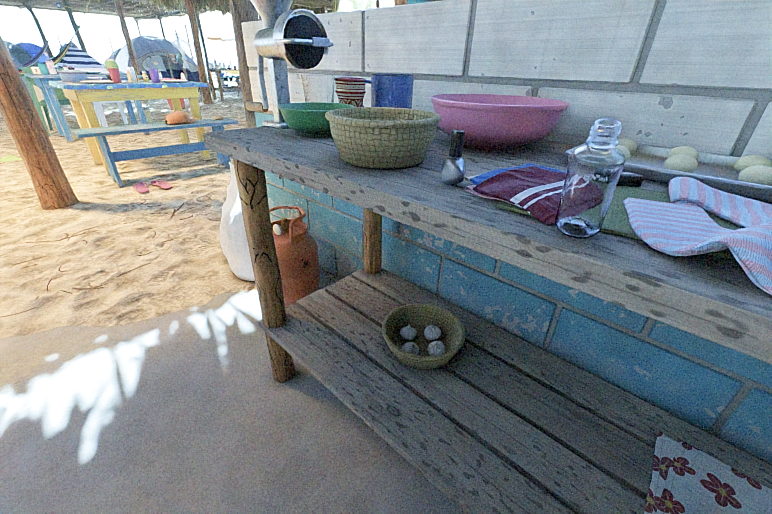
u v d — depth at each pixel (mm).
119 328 1380
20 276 1694
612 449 738
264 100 926
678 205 401
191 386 1143
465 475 683
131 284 1652
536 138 665
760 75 590
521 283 1040
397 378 903
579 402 843
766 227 285
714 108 640
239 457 942
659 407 893
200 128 3565
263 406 1084
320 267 1828
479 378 898
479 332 1053
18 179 3018
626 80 712
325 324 1078
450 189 475
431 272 1280
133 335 1347
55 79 4050
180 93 3314
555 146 760
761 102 602
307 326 1058
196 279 1696
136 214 2408
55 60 7402
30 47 13545
